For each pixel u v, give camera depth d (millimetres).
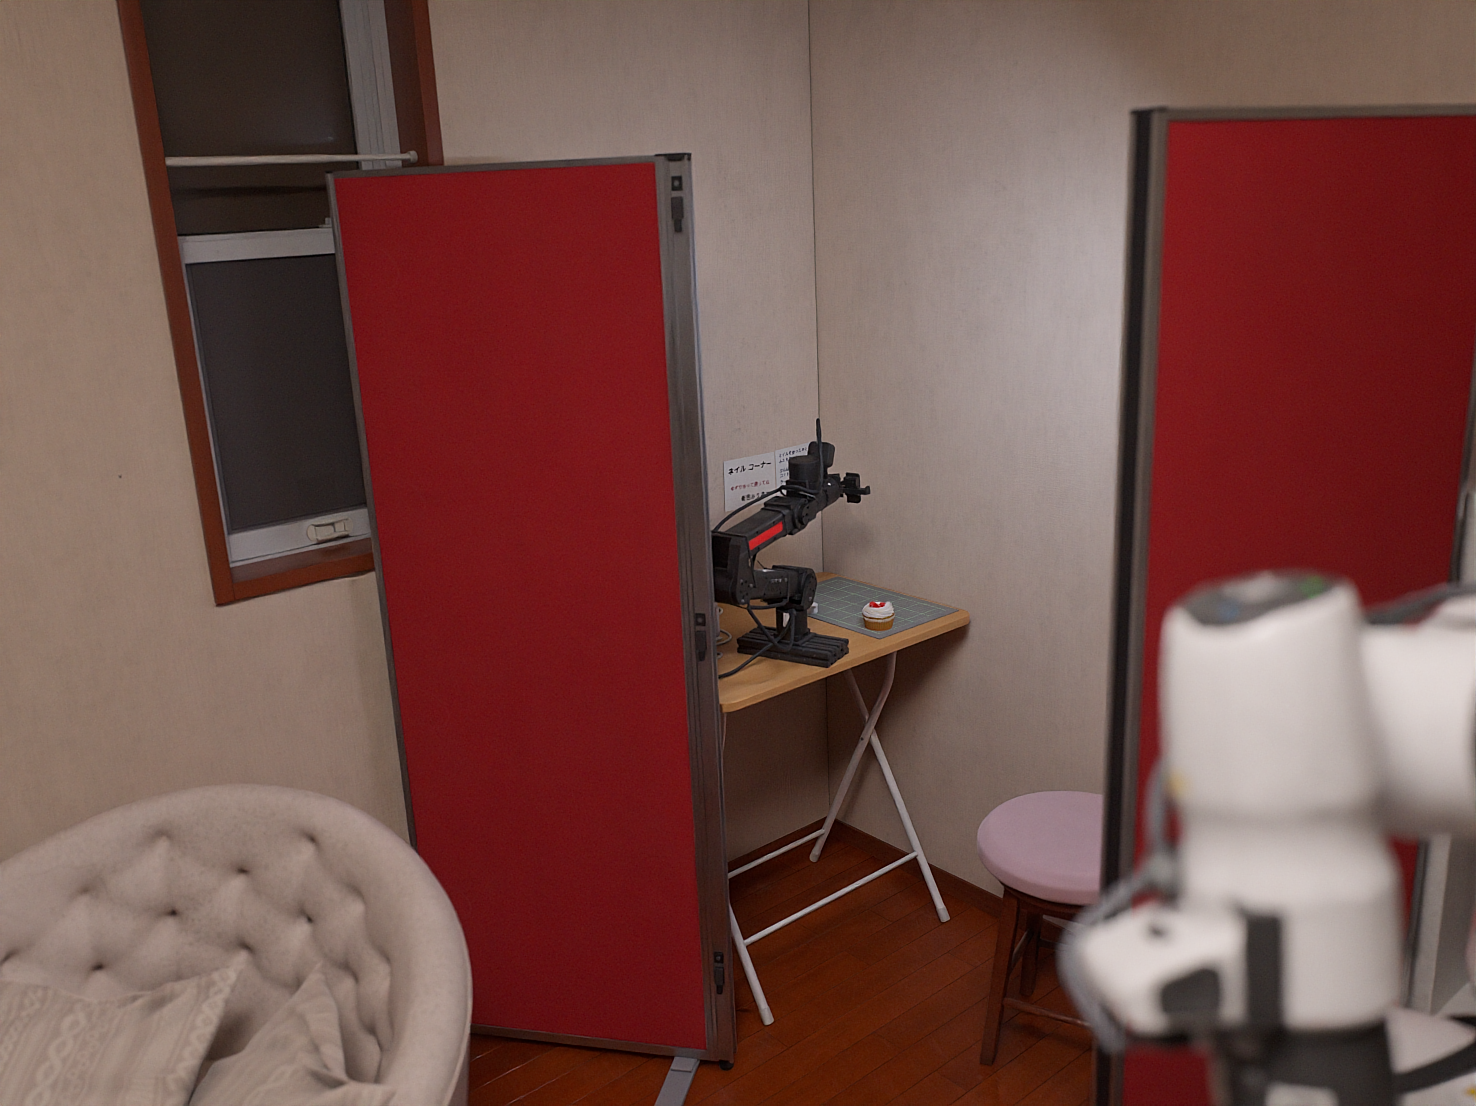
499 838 2340
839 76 2669
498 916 2390
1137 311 1230
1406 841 1676
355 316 2116
